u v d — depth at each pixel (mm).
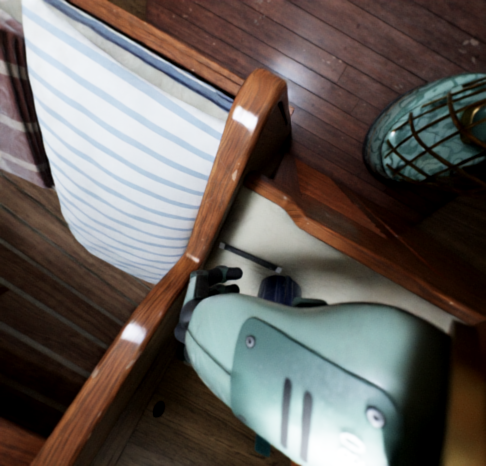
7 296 384
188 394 393
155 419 345
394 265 161
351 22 617
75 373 399
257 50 730
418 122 582
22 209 463
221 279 128
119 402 206
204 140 210
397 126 588
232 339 52
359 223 312
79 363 410
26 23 199
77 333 430
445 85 526
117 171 224
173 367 417
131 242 310
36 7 198
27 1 197
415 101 565
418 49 606
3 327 366
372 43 629
